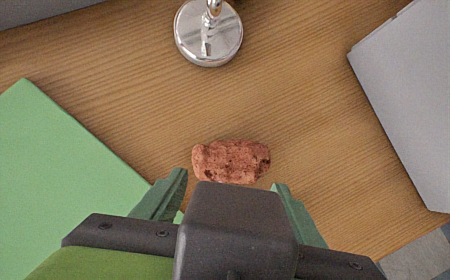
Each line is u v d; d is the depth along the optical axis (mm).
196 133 305
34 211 265
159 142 298
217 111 311
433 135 278
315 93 330
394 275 1132
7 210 262
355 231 317
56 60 293
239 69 321
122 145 292
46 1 274
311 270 97
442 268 1163
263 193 99
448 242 1180
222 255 71
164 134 300
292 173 315
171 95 306
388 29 273
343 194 320
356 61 326
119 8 309
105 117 293
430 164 296
